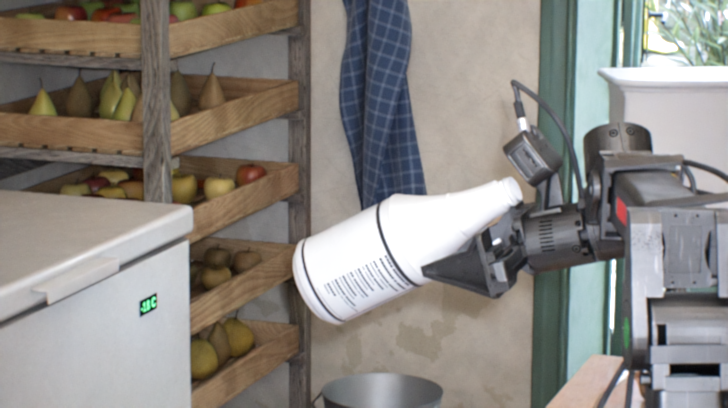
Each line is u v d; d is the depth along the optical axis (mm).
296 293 4505
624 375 2425
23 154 3863
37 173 4234
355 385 4442
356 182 4446
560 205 1657
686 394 1326
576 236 1633
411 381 4437
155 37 3660
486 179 4396
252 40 4540
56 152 3834
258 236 4635
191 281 4270
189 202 4247
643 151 1631
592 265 4583
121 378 3323
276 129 4562
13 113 3869
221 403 4103
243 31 4064
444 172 4430
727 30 6069
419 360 4545
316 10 4466
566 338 4402
